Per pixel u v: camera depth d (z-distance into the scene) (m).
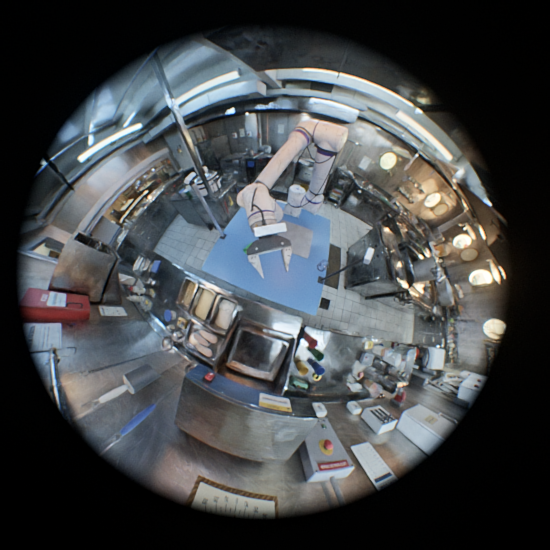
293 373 0.530
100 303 0.262
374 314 1.379
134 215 1.311
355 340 0.572
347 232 2.000
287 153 0.310
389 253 0.793
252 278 0.822
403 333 1.111
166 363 0.346
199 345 0.586
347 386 0.429
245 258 0.877
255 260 0.339
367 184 1.482
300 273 0.828
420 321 0.942
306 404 0.159
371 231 1.095
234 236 0.953
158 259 0.844
